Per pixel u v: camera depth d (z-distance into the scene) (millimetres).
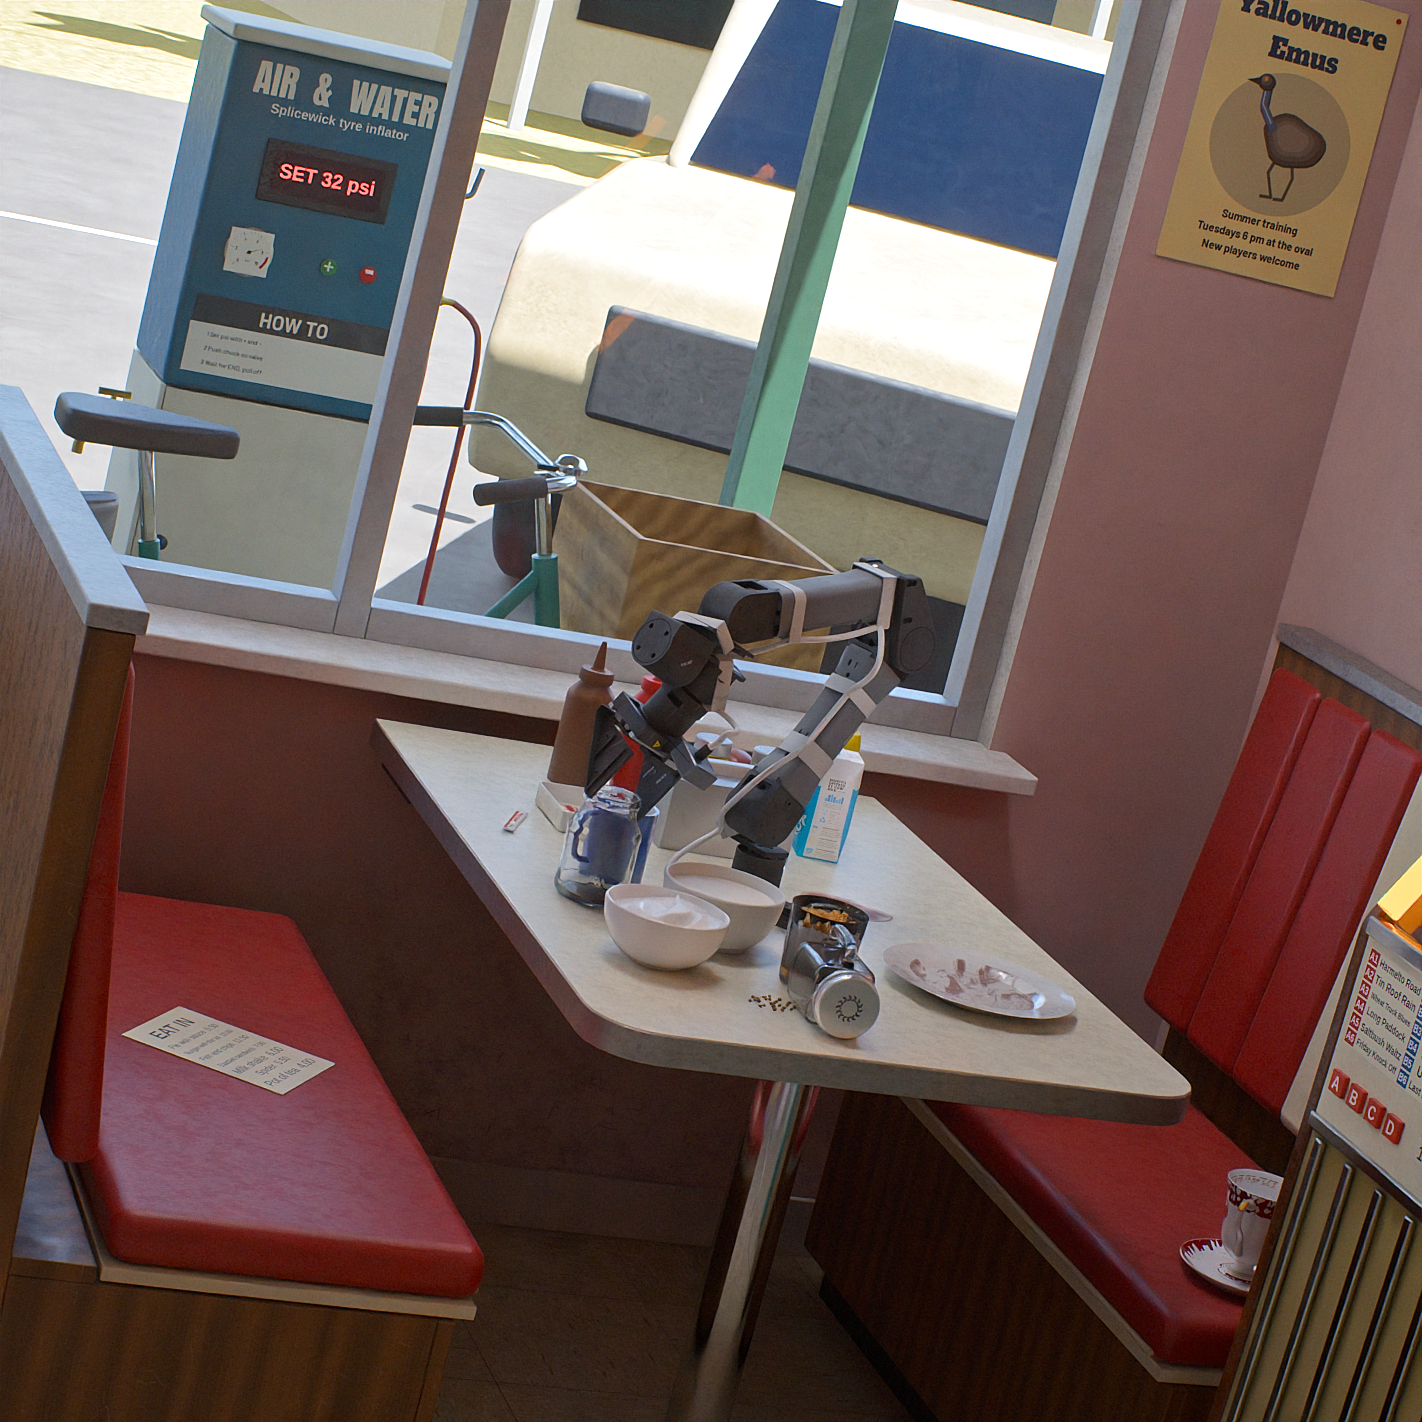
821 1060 3614
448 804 4198
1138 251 4803
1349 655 4755
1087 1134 4459
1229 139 4794
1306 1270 3562
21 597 3653
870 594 4015
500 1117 4888
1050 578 4906
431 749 4432
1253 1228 3993
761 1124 3956
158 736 4577
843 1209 4827
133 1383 3507
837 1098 5043
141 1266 3489
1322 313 4917
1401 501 4759
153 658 4544
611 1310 4720
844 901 4211
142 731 4568
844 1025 3668
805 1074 3613
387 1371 3591
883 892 4297
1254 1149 4737
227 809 4635
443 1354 3605
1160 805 5066
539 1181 4922
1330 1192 3544
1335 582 4895
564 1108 4914
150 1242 3471
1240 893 4808
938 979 3967
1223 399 4908
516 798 4303
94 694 3288
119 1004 4042
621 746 3911
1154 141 4762
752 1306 4010
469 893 4776
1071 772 5005
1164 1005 4895
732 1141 5011
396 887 4741
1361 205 4887
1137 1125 4545
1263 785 4814
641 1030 3549
